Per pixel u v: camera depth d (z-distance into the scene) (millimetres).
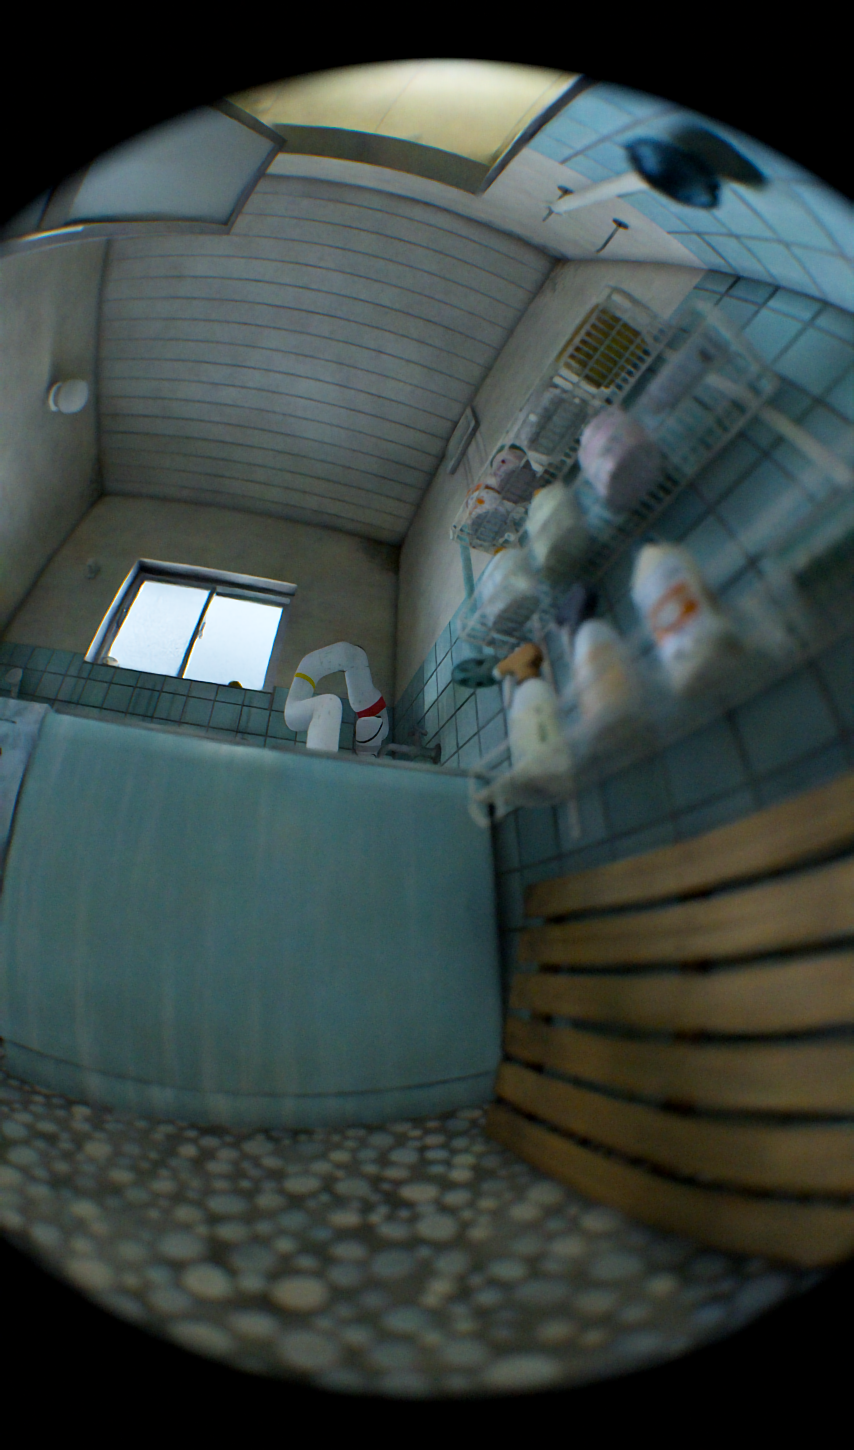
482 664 777
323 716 973
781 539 208
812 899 211
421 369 1245
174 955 440
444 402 1390
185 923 469
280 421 1390
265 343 1042
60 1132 166
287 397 1290
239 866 542
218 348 1006
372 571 1943
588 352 464
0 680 931
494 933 659
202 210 255
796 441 258
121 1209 103
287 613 1715
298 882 570
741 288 244
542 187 263
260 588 1703
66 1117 202
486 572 726
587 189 175
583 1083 411
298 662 1541
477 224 659
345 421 1440
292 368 1172
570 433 614
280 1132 365
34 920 352
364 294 921
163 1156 224
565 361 506
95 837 455
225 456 1491
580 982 409
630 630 520
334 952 543
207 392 1177
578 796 575
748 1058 190
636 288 461
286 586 1712
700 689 337
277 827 594
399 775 720
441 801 736
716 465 375
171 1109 324
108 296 583
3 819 442
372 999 529
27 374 508
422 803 718
